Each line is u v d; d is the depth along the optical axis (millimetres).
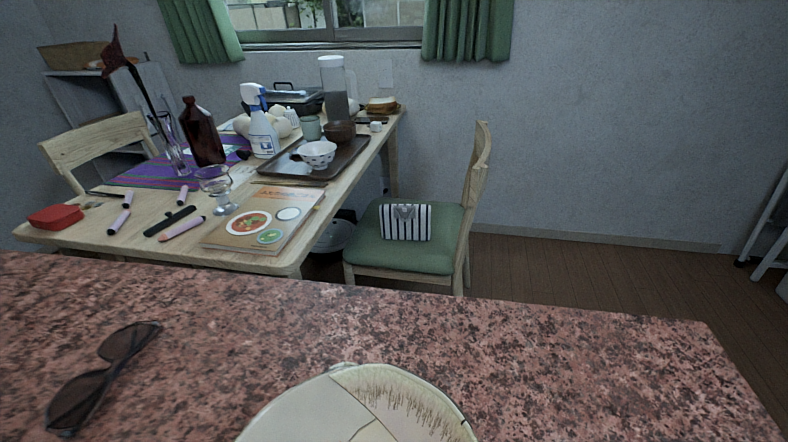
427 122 1660
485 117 1588
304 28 1632
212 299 513
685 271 1610
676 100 1389
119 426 362
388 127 1340
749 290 1496
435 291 1564
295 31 1642
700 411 352
